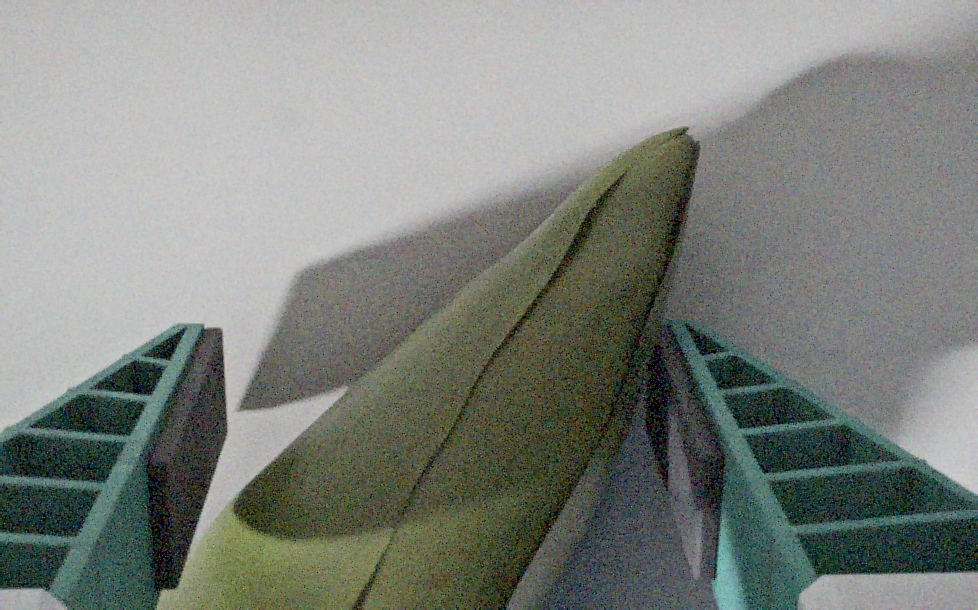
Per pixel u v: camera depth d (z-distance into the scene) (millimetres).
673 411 137
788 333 161
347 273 157
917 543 107
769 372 137
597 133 159
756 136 160
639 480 160
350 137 157
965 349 162
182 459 126
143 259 156
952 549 108
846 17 160
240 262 156
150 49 155
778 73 160
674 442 137
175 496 122
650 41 159
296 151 157
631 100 159
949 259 162
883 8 161
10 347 155
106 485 111
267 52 156
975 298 162
